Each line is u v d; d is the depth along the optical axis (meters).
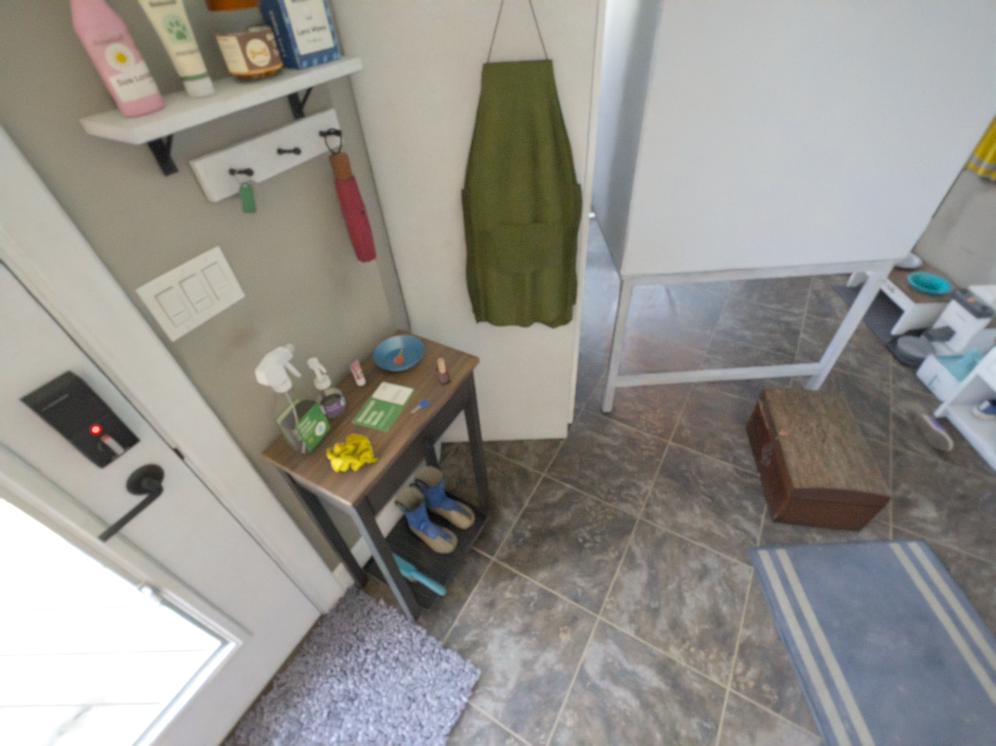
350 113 1.112
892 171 1.413
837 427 1.751
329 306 1.175
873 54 1.197
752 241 1.559
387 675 1.447
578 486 1.910
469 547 1.725
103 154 0.693
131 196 0.739
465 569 1.687
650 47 1.195
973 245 2.327
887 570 1.614
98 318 0.741
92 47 0.587
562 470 1.969
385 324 1.390
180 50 0.671
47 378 0.719
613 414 2.175
